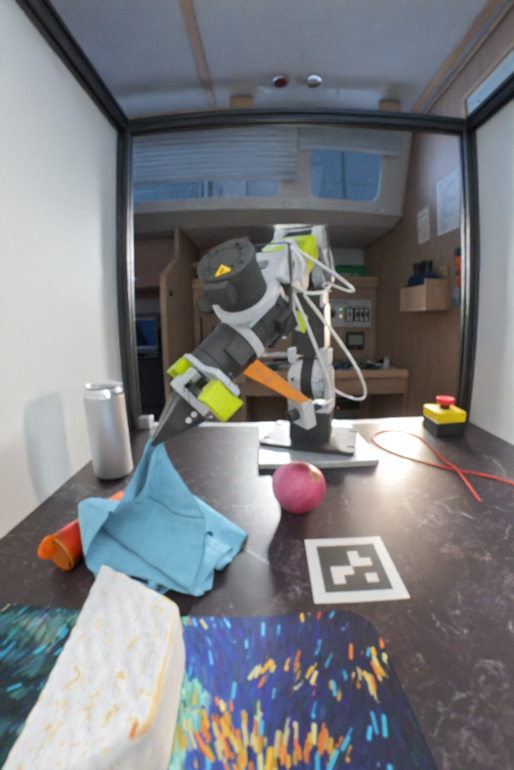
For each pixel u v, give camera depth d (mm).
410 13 641
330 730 144
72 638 158
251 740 141
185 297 1678
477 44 696
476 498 380
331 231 1613
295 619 226
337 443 561
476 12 612
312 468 383
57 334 452
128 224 646
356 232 1613
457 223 944
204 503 392
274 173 1274
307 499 358
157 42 745
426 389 1227
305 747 136
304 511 368
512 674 162
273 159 1238
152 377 1787
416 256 1268
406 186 1292
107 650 152
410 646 195
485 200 586
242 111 594
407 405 1412
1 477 323
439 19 648
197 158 1235
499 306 576
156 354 2046
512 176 501
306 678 177
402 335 1464
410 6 621
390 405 1579
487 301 613
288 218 1448
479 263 628
